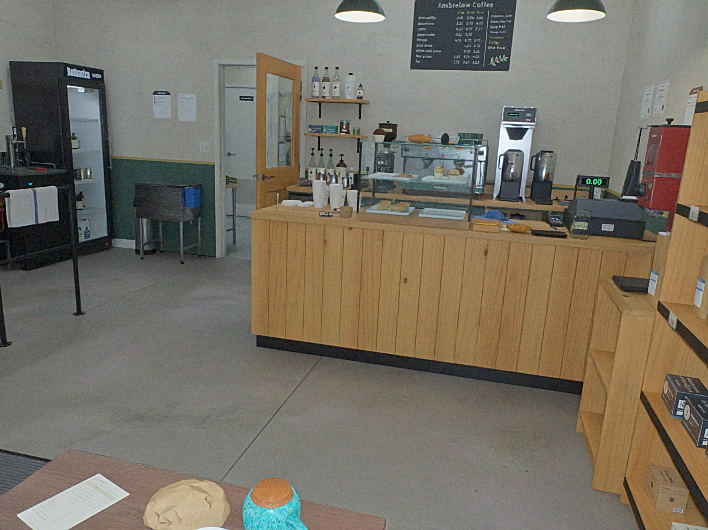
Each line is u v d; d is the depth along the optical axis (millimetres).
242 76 8416
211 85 5613
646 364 2065
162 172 5982
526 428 2743
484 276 3090
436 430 2684
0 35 5305
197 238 6055
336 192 3596
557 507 2158
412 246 3158
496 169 4862
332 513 975
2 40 5332
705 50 2792
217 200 5873
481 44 4877
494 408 2933
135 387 2975
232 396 2927
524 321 3089
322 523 949
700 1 2945
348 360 3465
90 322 3908
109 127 6025
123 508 962
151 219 5969
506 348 3151
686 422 1801
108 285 4818
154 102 5817
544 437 2667
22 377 3028
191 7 5483
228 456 2390
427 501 2156
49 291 4570
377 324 3325
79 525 917
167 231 6132
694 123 1842
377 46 5110
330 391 3037
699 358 2005
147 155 5982
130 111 5916
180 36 5581
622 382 2153
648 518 1938
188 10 5498
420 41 5002
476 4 4816
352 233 3233
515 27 4779
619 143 4515
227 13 5403
